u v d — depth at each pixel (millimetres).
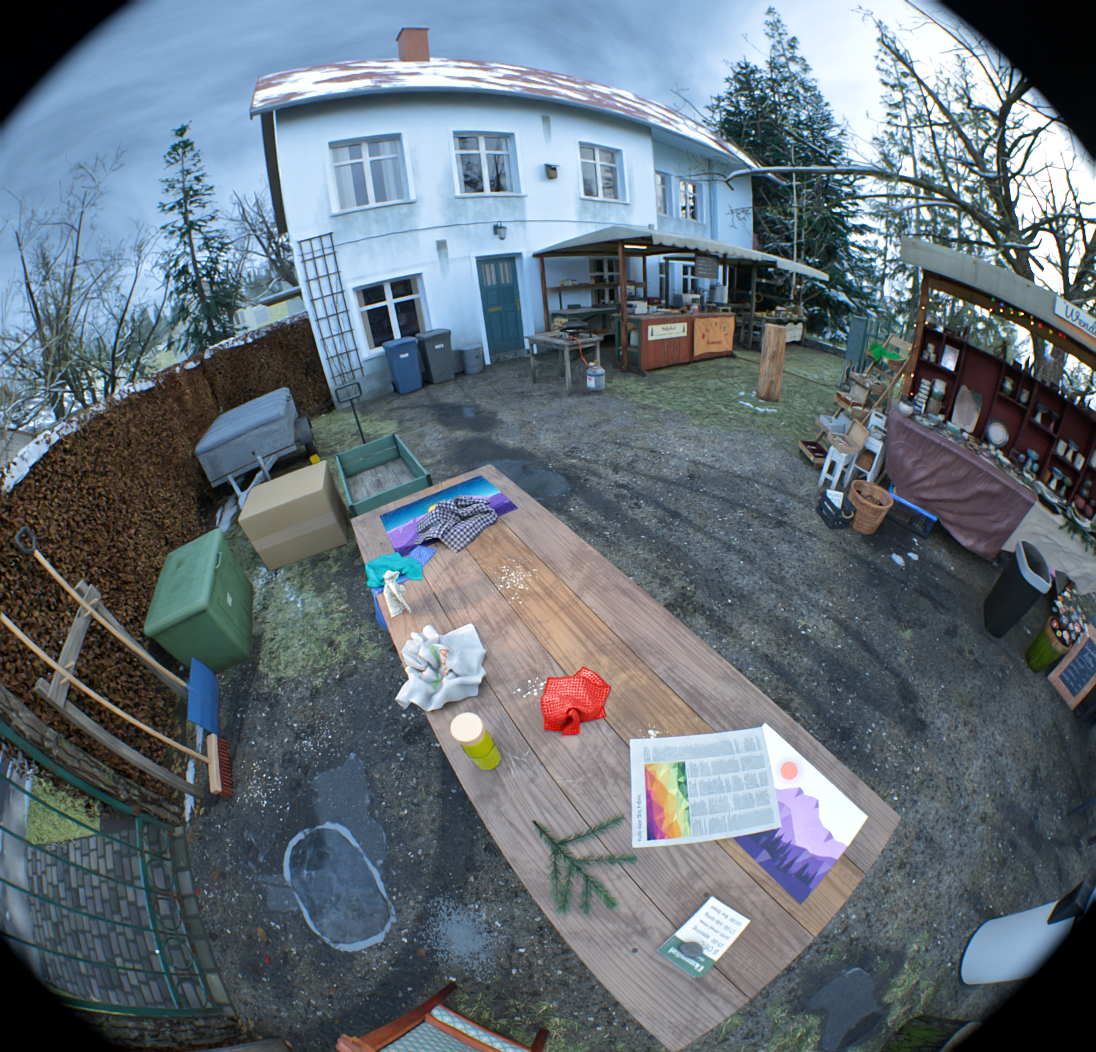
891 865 644
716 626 1811
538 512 1453
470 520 1390
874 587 1798
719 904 418
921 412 1939
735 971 293
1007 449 1463
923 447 1838
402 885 963
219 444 2823
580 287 6360
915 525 2125
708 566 2153
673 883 482
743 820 553
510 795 675
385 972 647
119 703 1163
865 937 445
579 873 528
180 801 1064
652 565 2215
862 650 1500
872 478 2449
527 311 6381
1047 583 800
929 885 464
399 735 1503
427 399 5217
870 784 971
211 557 1796
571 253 6001
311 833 1097
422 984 625
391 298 5157
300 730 1502
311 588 2312
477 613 1089
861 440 2300
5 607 482
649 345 5051
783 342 3769
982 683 1049
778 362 3939
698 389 4667
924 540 2013
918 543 2003
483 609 1099
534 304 6336
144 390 2256
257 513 2215
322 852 1035
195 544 1898
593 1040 420
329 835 1102
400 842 1110
